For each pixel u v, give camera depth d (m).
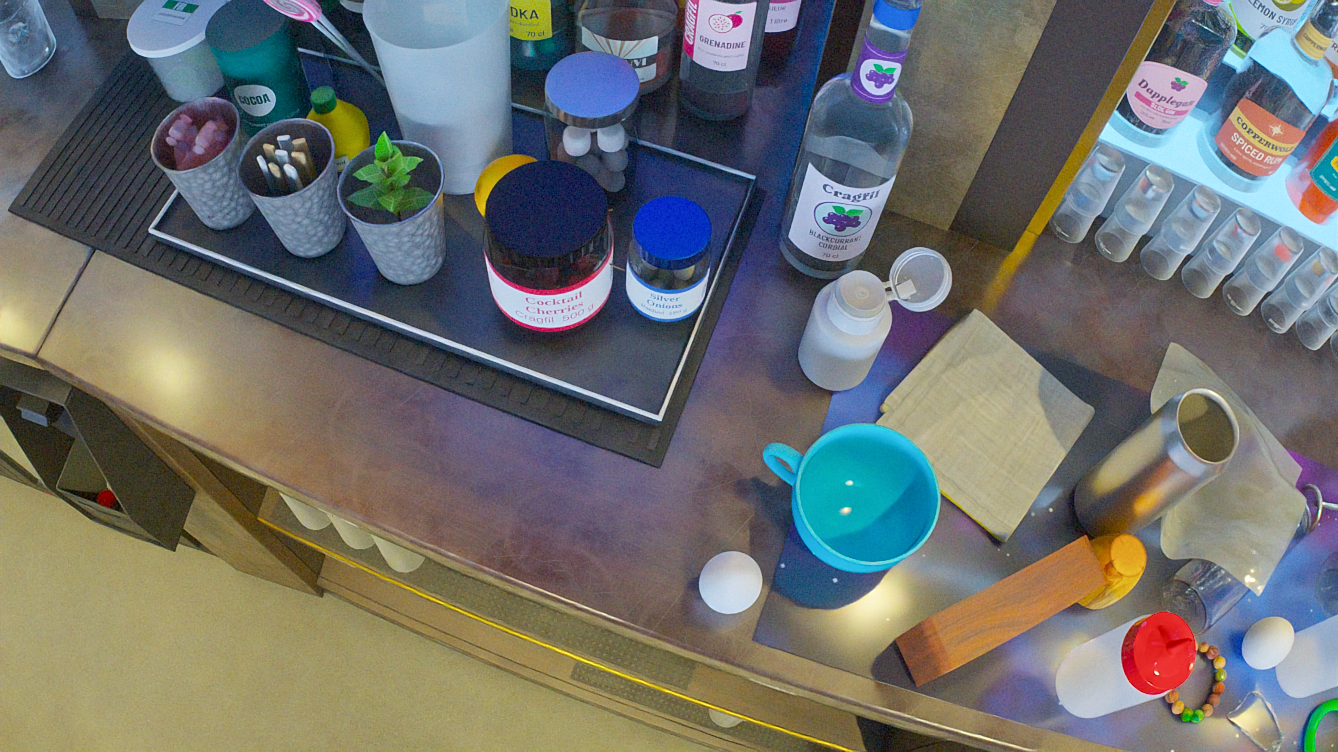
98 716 1.504
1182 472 0.562
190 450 1.082
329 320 0.759
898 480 0.689
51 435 0.995
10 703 1.490
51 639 1.564
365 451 0.714
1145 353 0.781
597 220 0.670
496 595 1.276
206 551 1.644
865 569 0.628
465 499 0.700
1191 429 0.619
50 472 1.002
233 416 0.722
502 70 0.714
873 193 0.696
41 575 1.624
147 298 0.770
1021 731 0.626
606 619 0.664
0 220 0.807
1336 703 0.611
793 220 0.763
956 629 0.592
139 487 1.000
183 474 1.083
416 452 0.715
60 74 0.904
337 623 1.634
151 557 1.664
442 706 1.575
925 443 0.719
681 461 0.721
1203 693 0.633
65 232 0.796
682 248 0.679
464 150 0.758
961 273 0.811
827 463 0.694
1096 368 0.772
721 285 0.790
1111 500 0.645
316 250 0.770
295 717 1.545
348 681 1.584
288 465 0.705
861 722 1.211
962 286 0.805
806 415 0.742
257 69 0.747
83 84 0.895
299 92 0.807
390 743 1.537
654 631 0.659
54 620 1.583
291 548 1.467
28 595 1.601
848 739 1.200
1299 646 0.648
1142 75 0.703
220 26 0.733
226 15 0.740
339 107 0.765
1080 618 0.665
